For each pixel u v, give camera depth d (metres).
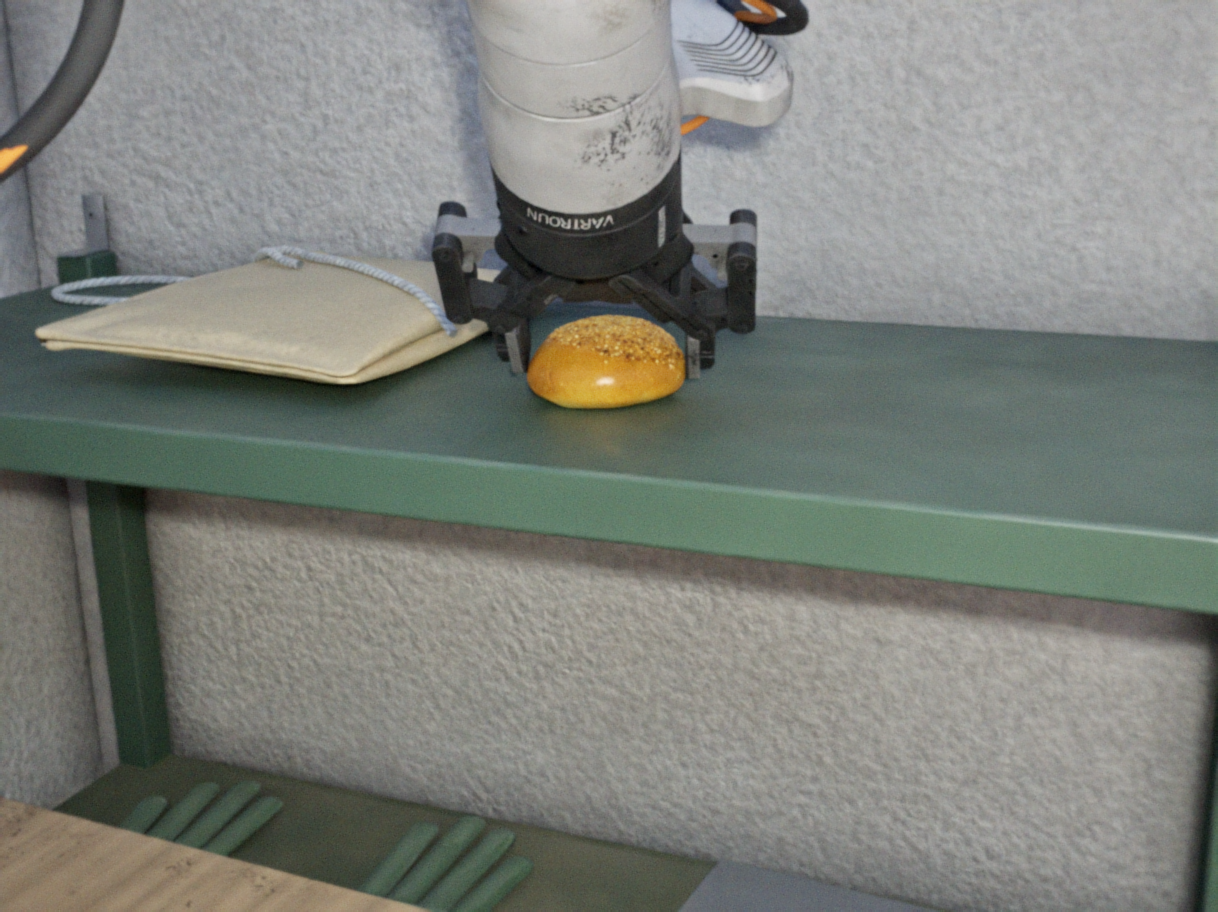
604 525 0.606
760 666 0.985
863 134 0.866
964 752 0.946
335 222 1.018
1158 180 0.812
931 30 0.836
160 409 0.715
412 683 1.099
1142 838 0.916
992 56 0.827
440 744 1.104
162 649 1.185
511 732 1.076
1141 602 0.531
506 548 1.036
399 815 1.097
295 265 0.868
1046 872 0.946
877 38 0.848
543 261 0.598
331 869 1.029
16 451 0.719
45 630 1.172
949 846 0.967
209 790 1.121
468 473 0.624
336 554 1.093
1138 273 0.829
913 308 0.882
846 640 0.956
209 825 1.071
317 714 1.141
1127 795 0.912
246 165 1.033
